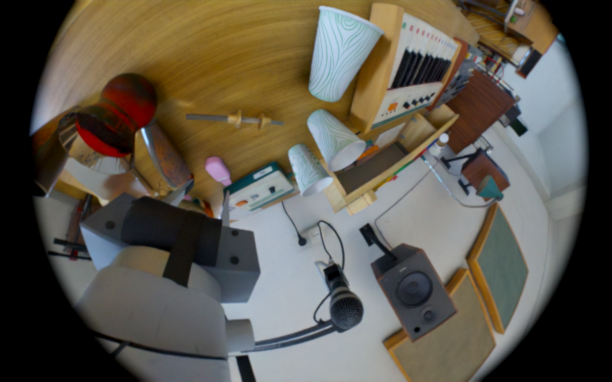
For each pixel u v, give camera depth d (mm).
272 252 495
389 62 145
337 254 479
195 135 161
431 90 271
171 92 101
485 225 361
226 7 70
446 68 227
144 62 59
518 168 478
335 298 126
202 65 102
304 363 191
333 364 181
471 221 425
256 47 118
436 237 441
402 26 111
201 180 239
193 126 150
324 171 266
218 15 72
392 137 617
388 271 252
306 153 289
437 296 159
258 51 123
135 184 125
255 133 223
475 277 243
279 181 309
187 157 179
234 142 214
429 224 484
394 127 527
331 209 589
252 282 62
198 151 185
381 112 240
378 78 174
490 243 278
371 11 115
